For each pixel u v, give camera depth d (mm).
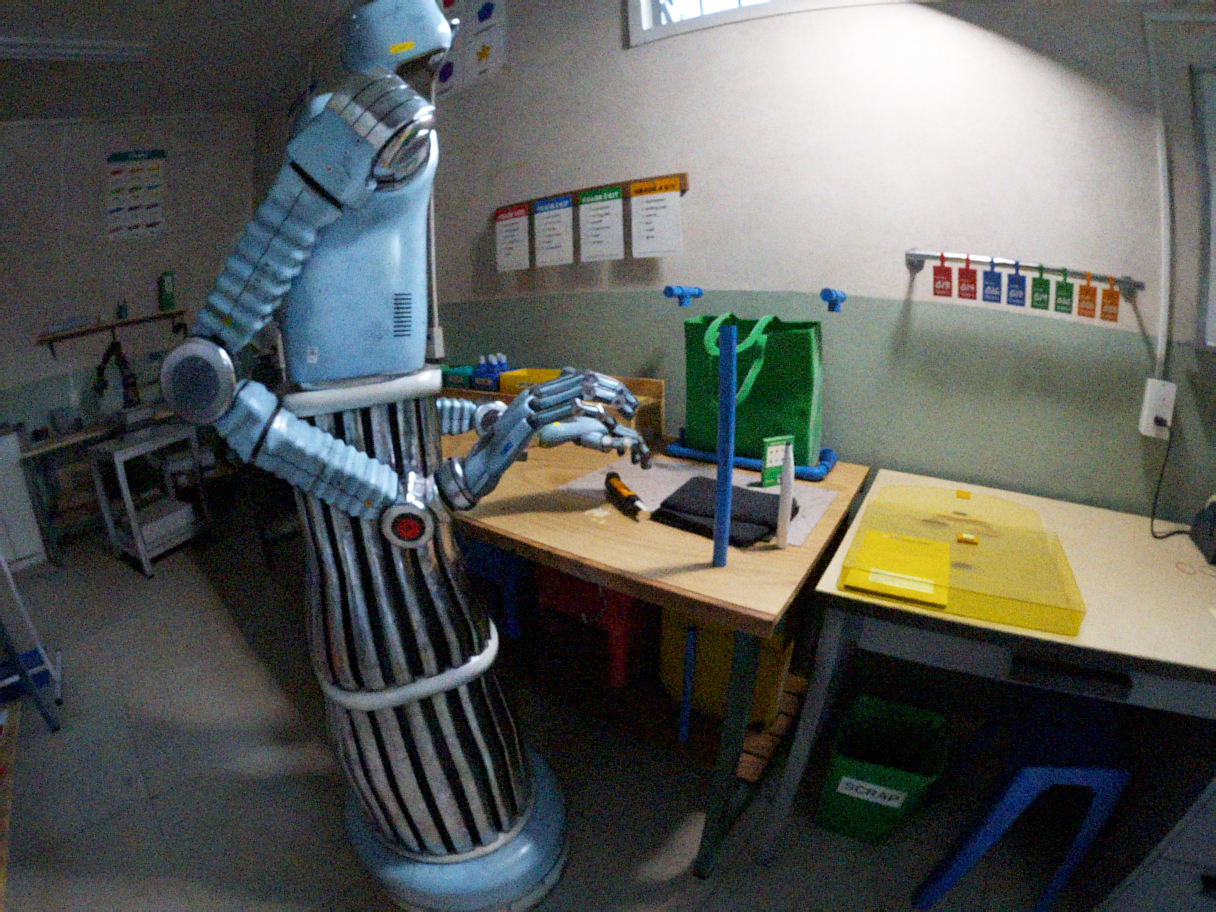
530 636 1492
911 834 852
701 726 1140
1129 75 487
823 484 1024
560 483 1088
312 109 439
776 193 1108
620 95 1266
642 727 1151
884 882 749
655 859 924
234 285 404
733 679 692
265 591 2024
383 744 654
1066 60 566
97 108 1826
